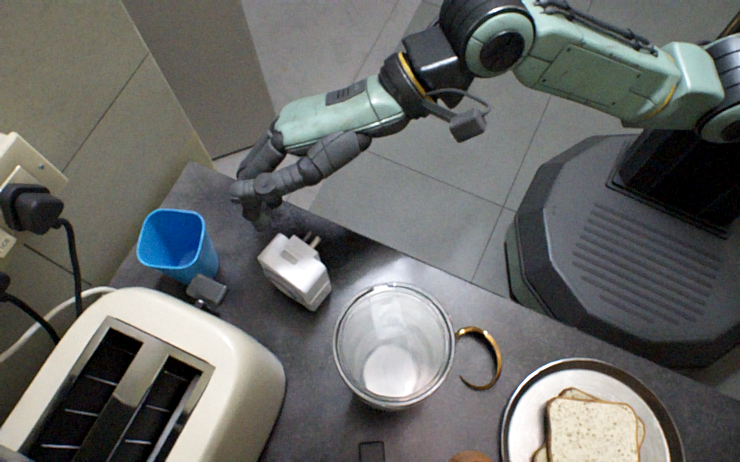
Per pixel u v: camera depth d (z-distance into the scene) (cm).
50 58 52.1
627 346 130.0
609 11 189.8
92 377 50.7
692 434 65.6
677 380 67.6
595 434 62.9
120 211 70.8
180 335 50.3
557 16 55.5
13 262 57.9
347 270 72.1
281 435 65.5
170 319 50.8
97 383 52.5
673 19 188.6
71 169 60.1
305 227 74.1
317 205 166.5
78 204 63.2
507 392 67.1
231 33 130.2
